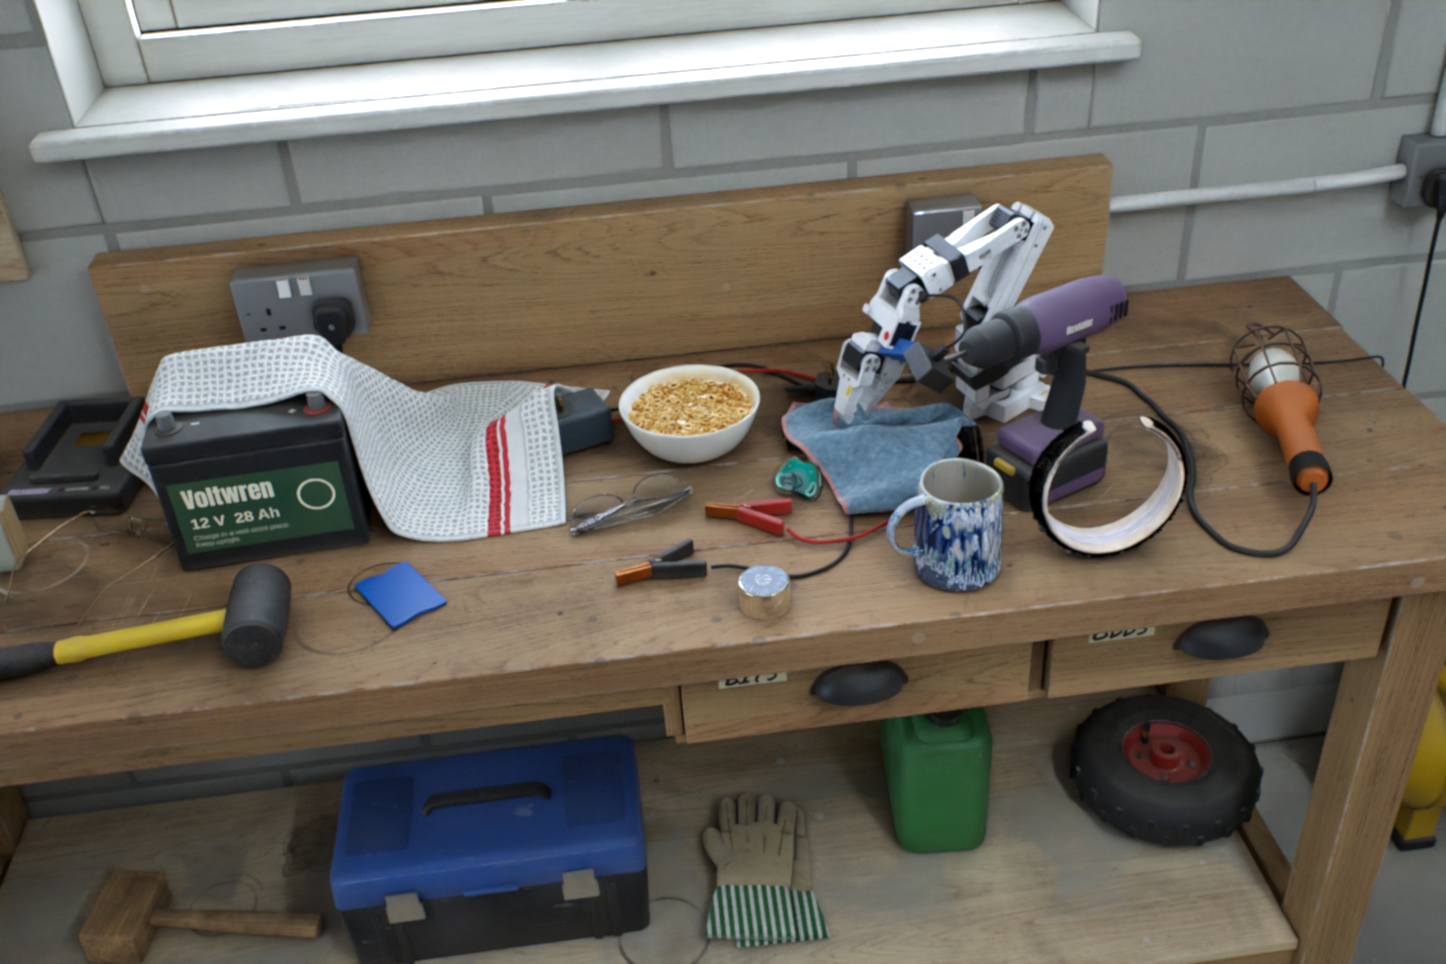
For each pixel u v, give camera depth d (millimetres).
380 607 1386
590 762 1881
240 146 1625
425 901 1777
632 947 1847
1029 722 2152
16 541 1479
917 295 1470
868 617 1338
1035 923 1843
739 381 1616
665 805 2053
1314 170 1808
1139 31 1677
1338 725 1635
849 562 1411
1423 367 2001
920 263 1477
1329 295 1916
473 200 1695
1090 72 1697
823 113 1686
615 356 1781
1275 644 1483
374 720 1316
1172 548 1400
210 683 1312
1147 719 2038
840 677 1419
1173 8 1666
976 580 1351
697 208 1683
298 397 1440
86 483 1560
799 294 1763
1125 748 2005
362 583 1420
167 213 1658
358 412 1481
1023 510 1463
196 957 1874
